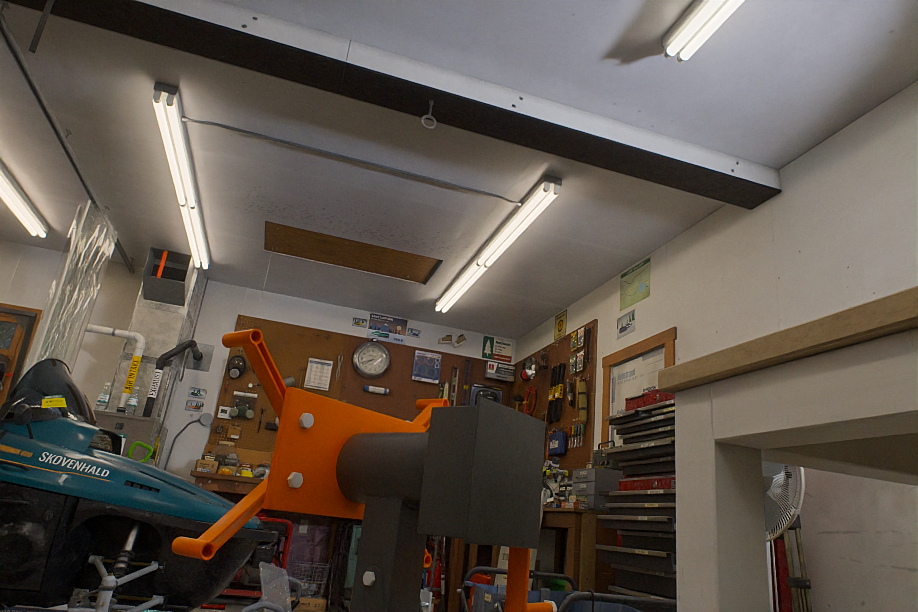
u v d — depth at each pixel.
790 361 0.428
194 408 5.586
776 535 1.930
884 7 2.322
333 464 0.928
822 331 0.394
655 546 2.947
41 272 5.534
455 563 5.178
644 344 4.246
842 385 0.384
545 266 4.843
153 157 3.903
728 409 0.475
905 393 0.345
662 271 4.241
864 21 2.390
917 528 2.279
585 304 5.282
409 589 0.847
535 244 4.498
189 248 5.251
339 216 4.403
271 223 4.635
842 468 0.544
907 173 2.601
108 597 2.111
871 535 2.443
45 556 2.211
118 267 5.740
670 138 3.169
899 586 2.301
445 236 4.528
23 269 5.498
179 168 3.903
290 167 3.845
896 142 2.680
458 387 6.361
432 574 4.223
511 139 3.102
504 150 3.439
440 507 0.756
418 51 2.790
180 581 2.426
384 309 6.228
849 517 2.549
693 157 3.179
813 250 3.005
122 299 5.670
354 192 4.056
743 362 0.455
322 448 0.915
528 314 5.924
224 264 5.517
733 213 3.638
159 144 3.751
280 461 0.854
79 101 3.420
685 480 0.505
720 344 3.522
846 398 0.380
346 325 6.224
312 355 6.013
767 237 3.327
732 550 0.463
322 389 5.928
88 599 2.285
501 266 4.930
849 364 0.383
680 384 0.522
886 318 0.354
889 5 2.312
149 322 5.213
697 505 0.486
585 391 4.841
